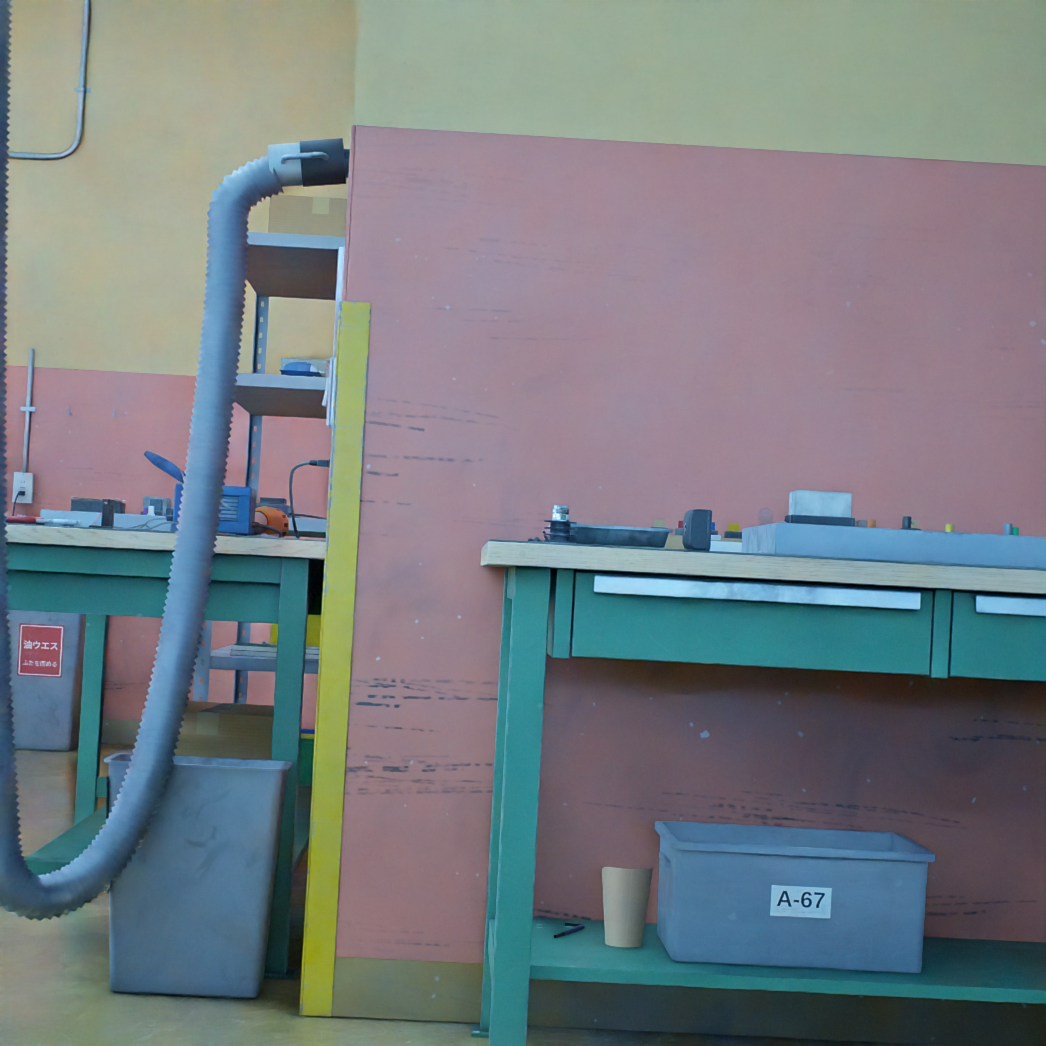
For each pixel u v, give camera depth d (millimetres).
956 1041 3927
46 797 7172
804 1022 3919
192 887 4001
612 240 3943
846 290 3954
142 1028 3717
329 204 6842
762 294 3949
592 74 3951
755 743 3929
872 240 3957
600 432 3934
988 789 3940
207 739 5250
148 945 4002
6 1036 3601
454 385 3928
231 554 4261
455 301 3932
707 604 3219
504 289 3935
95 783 5894
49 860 4243
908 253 3959
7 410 9374
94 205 9408
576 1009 3907
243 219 4046
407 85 3940
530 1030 3870
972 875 3936
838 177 3958
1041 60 3977
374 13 3942
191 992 4007
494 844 3809
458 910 3906
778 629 3221
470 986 3903
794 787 3930
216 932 4005
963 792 3939
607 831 3918
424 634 3916
